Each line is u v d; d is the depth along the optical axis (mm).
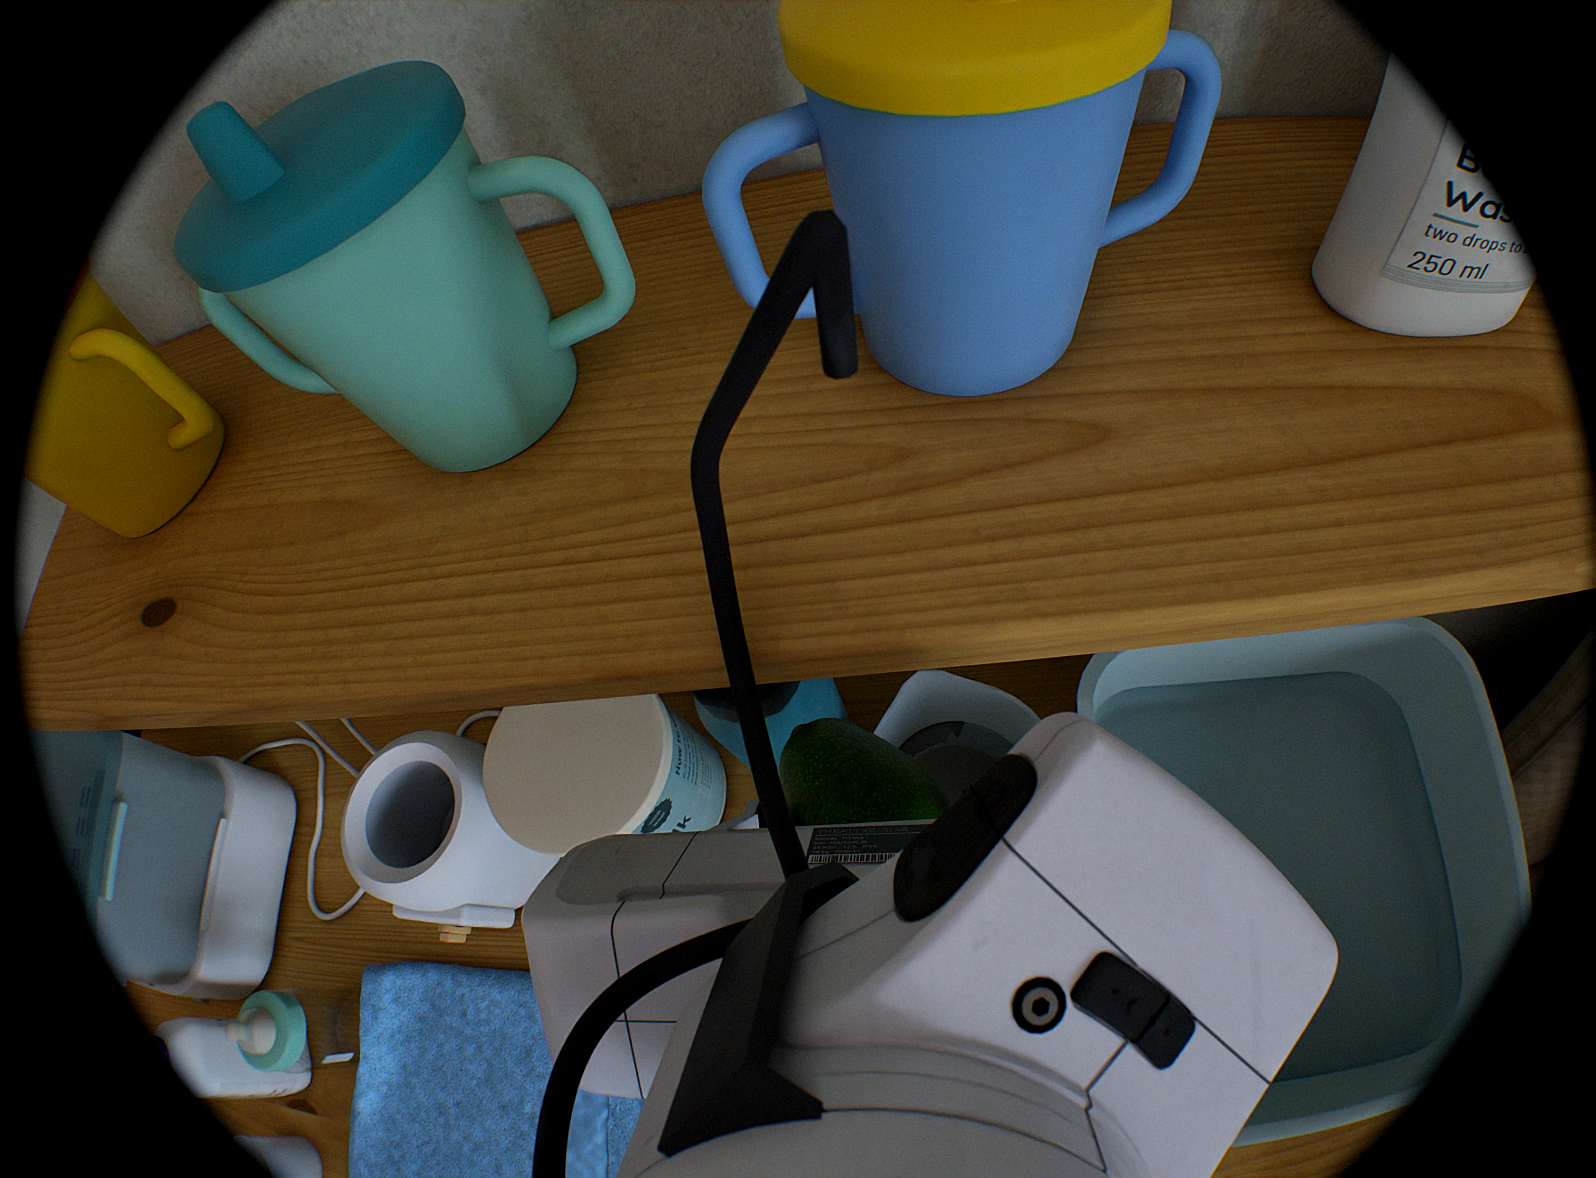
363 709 179
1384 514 143
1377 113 131
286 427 225
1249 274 181
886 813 253
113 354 163
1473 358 157
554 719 464
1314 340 168
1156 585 146
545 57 199
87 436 177
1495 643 721
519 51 197
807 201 227
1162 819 99
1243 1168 399
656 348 206
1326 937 102
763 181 237
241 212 119
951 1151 74
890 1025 92
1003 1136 77
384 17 180
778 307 93
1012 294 144
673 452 186
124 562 213
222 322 168
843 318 95
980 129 110
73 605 210
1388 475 147
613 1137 469
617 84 209
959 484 166
